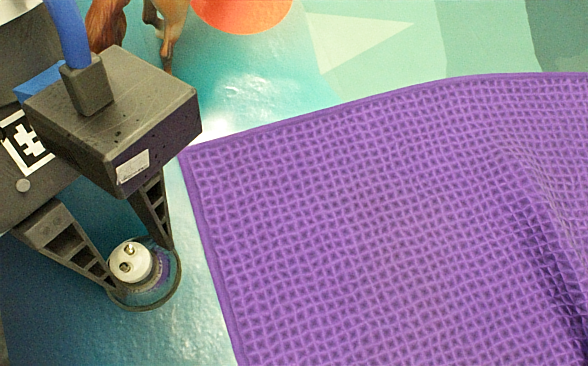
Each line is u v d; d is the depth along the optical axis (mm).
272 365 306
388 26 410
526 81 403
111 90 159
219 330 312
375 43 402
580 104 401
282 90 377
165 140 167
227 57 382
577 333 325
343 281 329
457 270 340
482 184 365
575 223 362
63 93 163
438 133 376
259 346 309
